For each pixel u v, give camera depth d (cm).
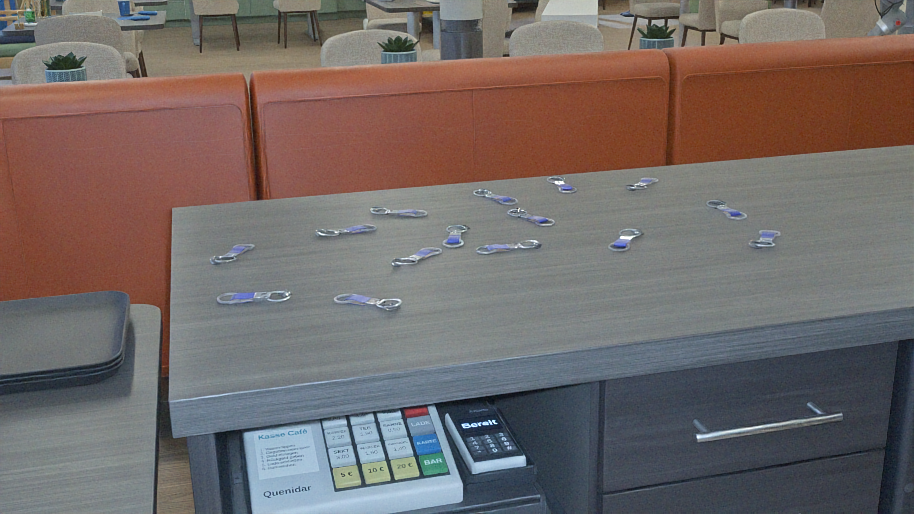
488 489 131.9
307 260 152.3
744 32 508.5
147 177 244.2
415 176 260.7
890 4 428.1
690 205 175.7
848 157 205.9
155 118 240.7
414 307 133.5
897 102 289.6
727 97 275.9
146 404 137.6
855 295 134.3
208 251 157.2
